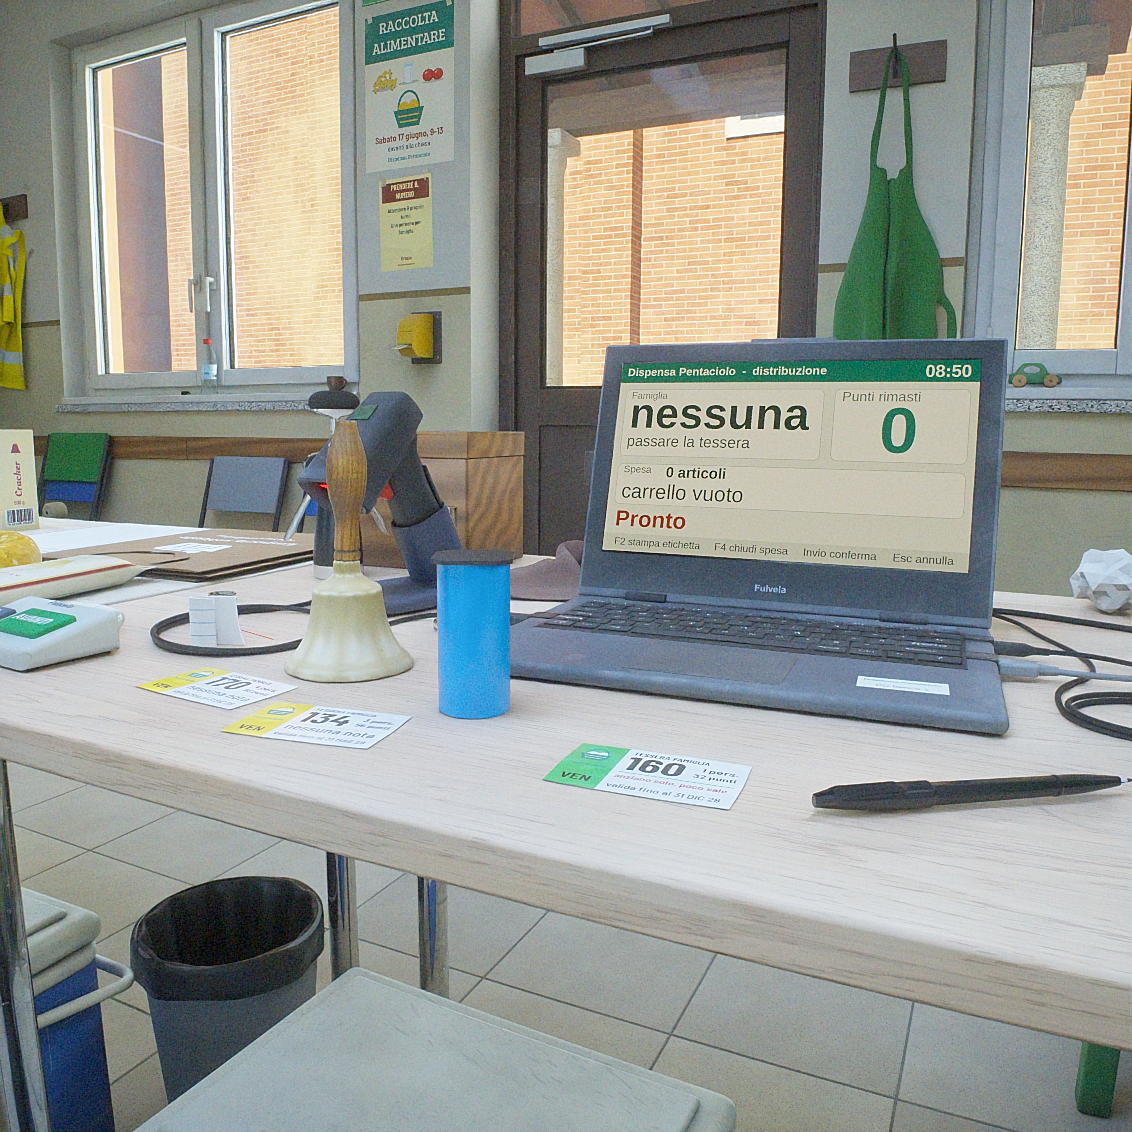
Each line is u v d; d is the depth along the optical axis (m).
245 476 3.359
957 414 0.691
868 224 2.293
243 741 0.450
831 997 1.464
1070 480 2.235
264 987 1.087
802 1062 1.309
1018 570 2.328
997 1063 1.299
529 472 3.136
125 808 2.161
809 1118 1.197
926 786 0.373
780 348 0.751
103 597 0.819
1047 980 0.266
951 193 2.274
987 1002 0.274
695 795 0.389
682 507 0.762
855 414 0.720
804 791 0.395
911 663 0.564
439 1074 0.776
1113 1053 1.166
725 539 0.745
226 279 3.485
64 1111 1.008
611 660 0.567
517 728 0.476
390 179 2.984
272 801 0.396
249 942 1.292
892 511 0.699
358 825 0.376
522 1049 0.810
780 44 2.598
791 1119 1.196
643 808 0.377
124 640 0.657
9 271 3.822
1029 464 2.271
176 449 3.559
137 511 3.725
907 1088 1.252
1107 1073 1.172
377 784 0.399
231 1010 1.095
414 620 0.737
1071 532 2.262
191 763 0.420
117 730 0.463
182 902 1.248
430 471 0.969
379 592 0.584
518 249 3.040
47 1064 0.985
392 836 0.368
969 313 2.384
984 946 0.275
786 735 0.468
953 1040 1.353
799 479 0.730
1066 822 0.362
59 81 3.670
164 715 0.489
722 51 2.667
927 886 0.312
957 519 0.681
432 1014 0.858
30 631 0.579
